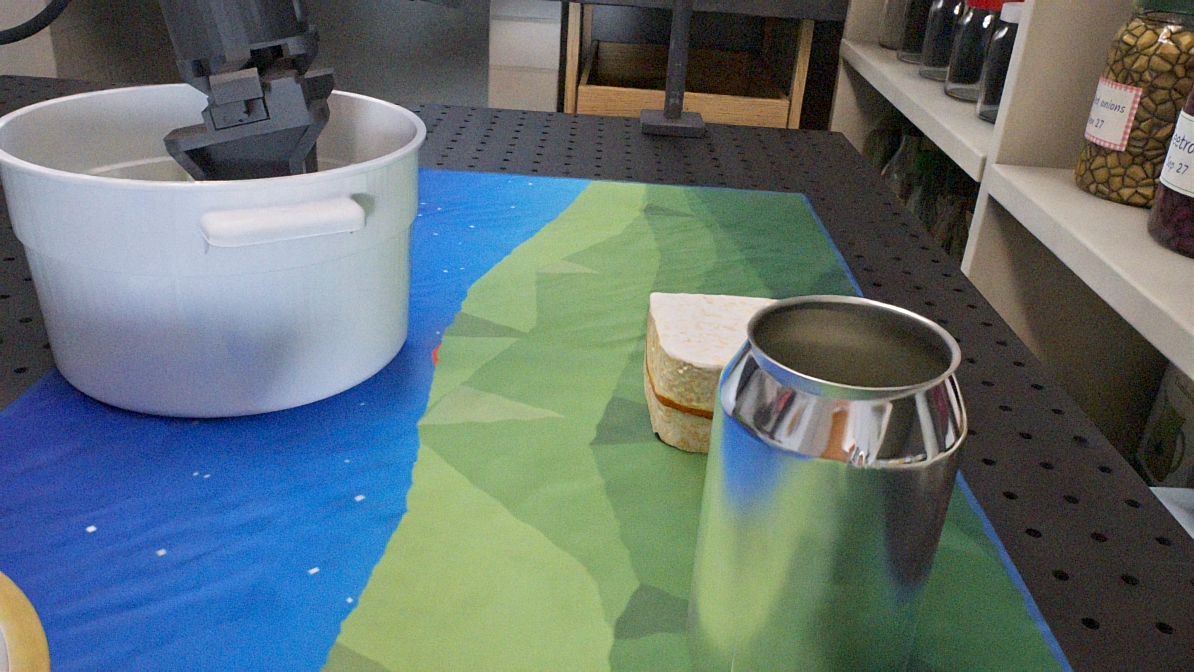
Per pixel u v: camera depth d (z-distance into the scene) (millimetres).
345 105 511
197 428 409
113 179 357
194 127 385
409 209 441
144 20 1826
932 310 579
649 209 717
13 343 468
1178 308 535
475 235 643
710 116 1547
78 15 1609
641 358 495
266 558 337
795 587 252
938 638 322
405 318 473
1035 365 520
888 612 257
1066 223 666
